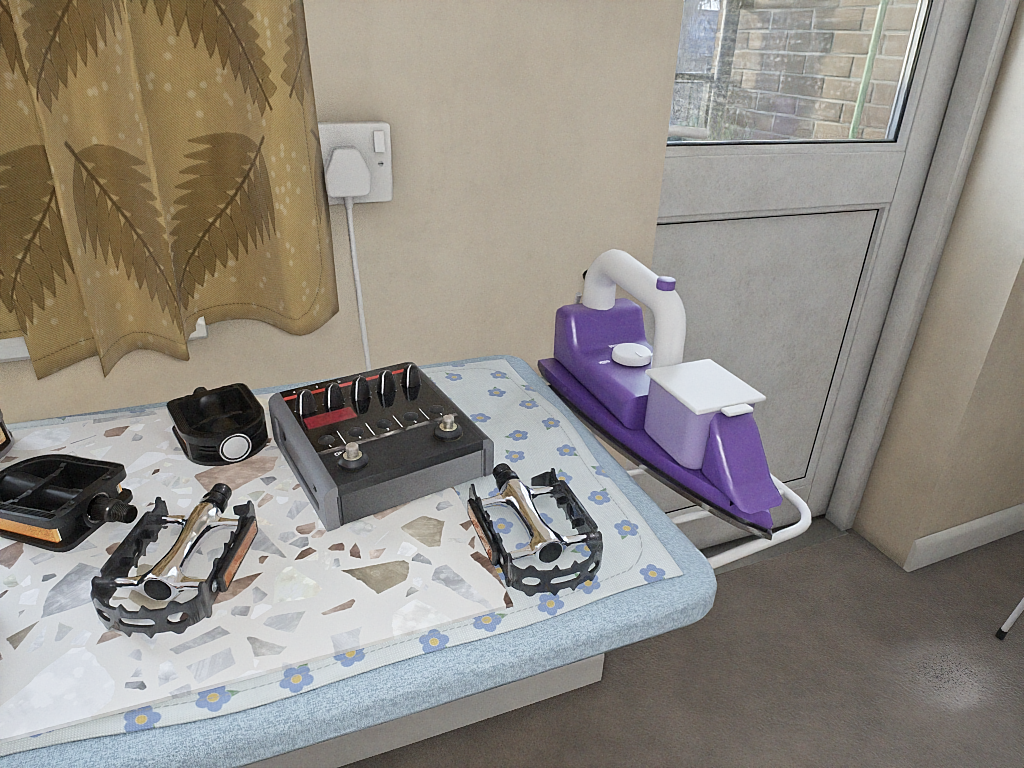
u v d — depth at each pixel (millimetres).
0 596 382
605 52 806
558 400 630
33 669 338
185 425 513
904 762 1206
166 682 336
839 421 1690
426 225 818
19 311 586
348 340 845
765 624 1502
